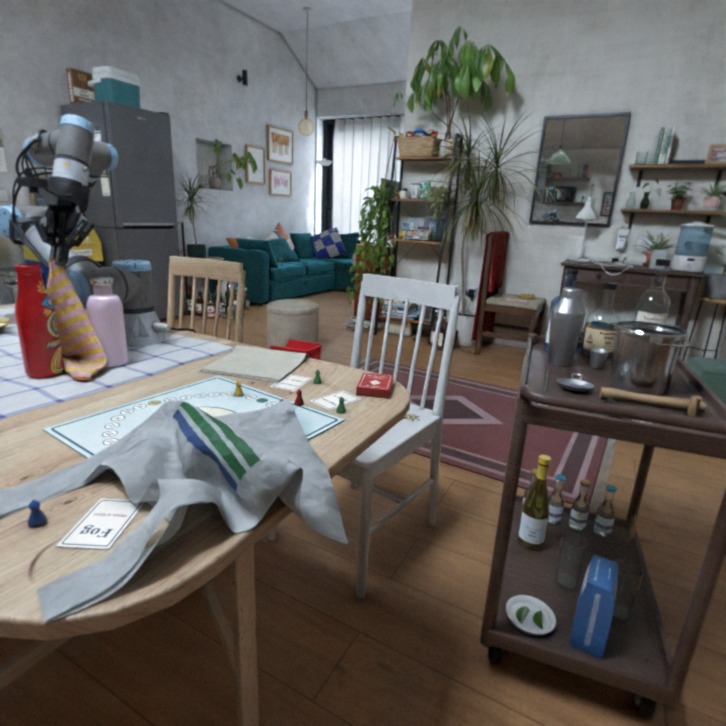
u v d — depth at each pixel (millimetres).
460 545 1636
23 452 676
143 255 4212
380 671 1173
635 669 1069
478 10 3758
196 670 1155
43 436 724
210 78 5297
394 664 1193
